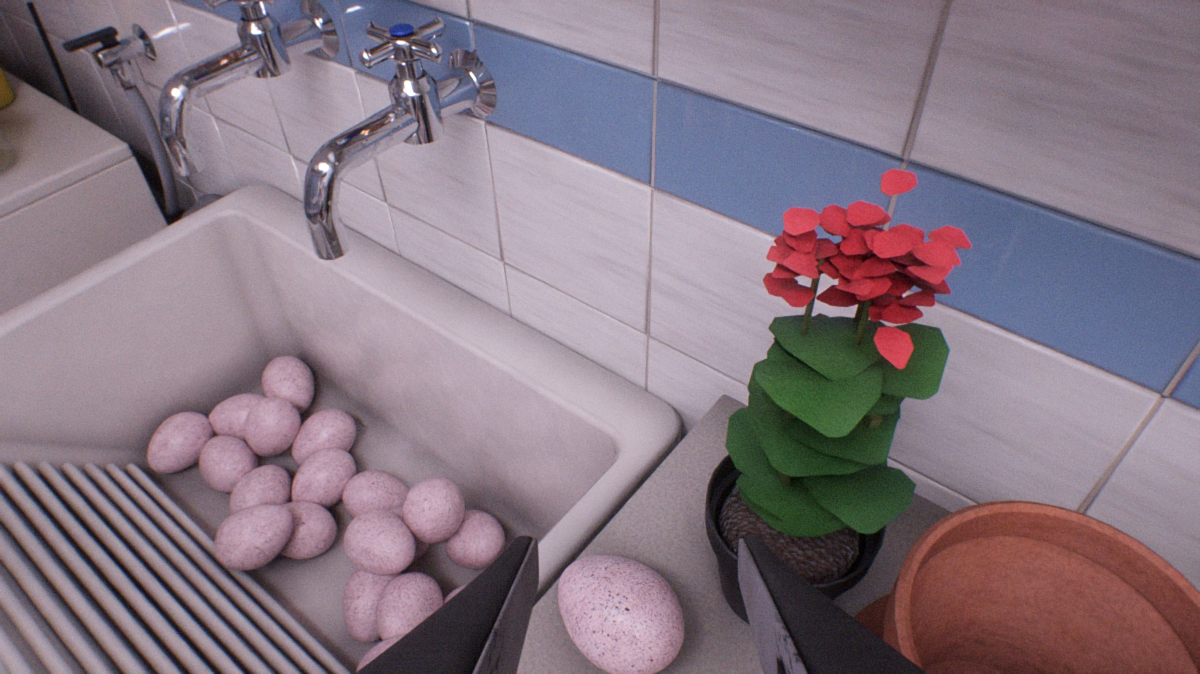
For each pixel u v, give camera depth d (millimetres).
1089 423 402
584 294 619
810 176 424
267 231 821
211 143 920
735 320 527
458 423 784
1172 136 305
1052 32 311
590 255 586
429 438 856
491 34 516
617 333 622
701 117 447
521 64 515
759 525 416
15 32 1162
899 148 382
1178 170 310
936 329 314
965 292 404
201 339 883
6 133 999
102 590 623
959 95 349
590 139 515
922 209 393
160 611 653
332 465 829
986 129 350
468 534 757
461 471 851
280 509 747
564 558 531
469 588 134
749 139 435
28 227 919
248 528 725
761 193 452
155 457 851
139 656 587
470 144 601
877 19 353
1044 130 334
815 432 332
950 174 375
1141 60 297
